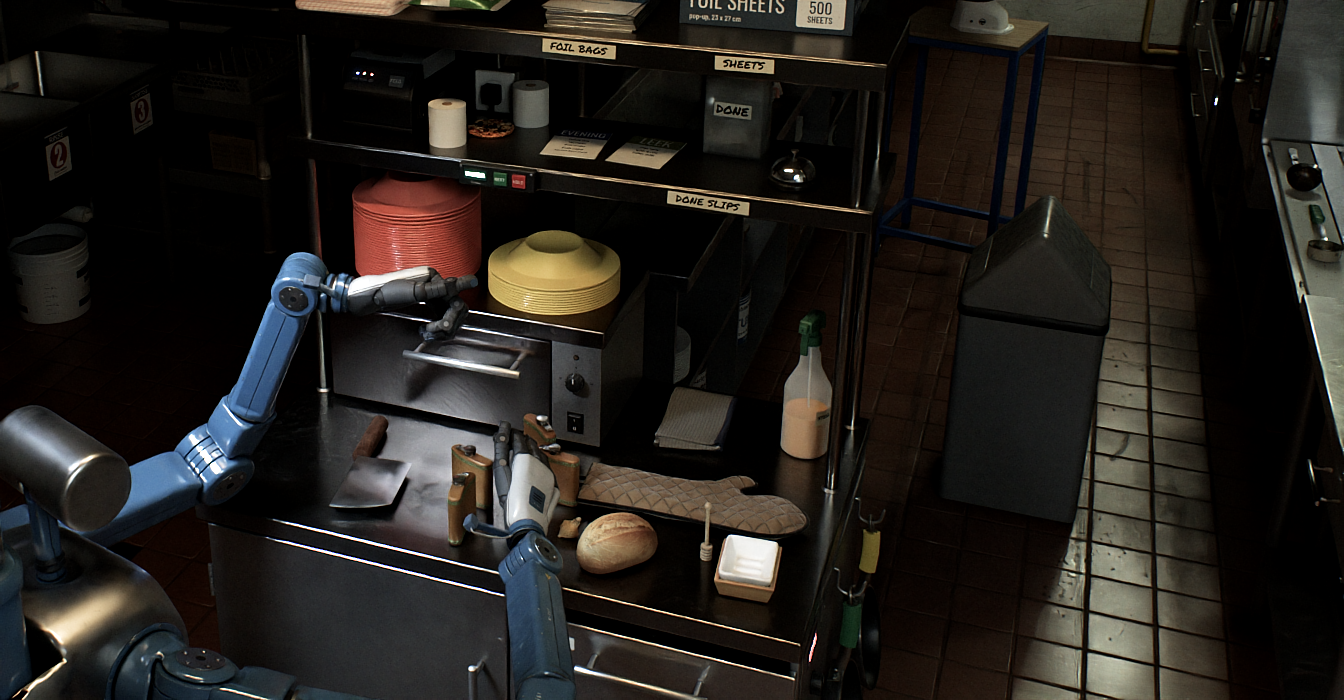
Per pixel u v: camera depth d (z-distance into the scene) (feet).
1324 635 10.810
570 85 12.698
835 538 8.485
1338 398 9.765
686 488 8.710
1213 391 15.723
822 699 8.868
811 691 8.246
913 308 17.686
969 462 13.639
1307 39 14.008
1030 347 13.021
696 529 8.550
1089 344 12.800
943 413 15.420
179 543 13.564
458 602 8.409
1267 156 14.162
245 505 8.872
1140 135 23.047
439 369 9.591
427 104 9.482
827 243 19.501
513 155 9.021
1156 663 11.794
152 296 18.416
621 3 8.596
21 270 17.503
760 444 9.387
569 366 9.192
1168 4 25.835
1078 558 13.081
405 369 9.699
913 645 12.051
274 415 8.427
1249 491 13.980
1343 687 8.936
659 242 12.259
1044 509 13.506
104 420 15.647
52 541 6.820
